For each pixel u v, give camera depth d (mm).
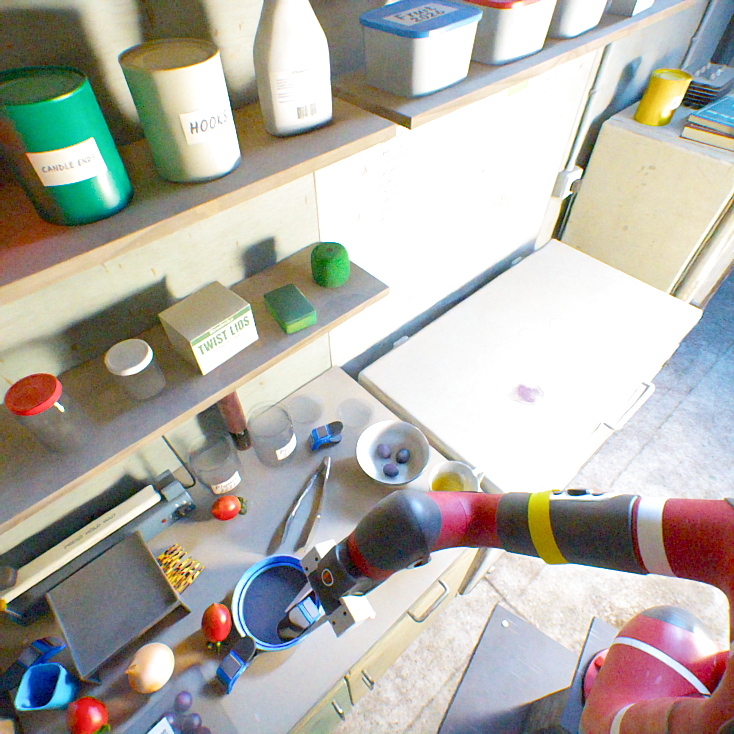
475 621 1722
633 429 2238
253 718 860
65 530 1056
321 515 1105
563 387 1334
